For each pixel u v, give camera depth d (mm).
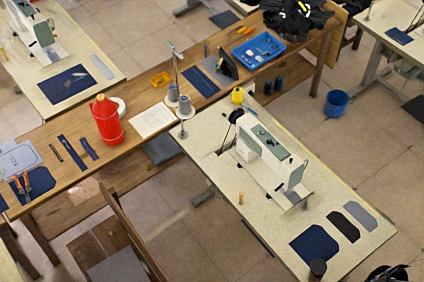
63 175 2634
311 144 3650
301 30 3257
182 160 3578
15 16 3169
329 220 2453
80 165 2669
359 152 3602
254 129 2468
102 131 2638
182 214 3315
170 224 3272
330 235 2406
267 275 3059
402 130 3717
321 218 2461
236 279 3046
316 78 3759
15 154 2717
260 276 3056
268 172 2622
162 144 3293
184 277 3058
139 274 2565
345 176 3481
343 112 3830
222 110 2890
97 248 2703
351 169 3515
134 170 3177
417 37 3227
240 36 3256
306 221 2451
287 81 3630
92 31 4425
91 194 3075
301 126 3753
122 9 4603
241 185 2579
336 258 2338
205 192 3363
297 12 3250
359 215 2469
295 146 2726
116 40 4354
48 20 3085
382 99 3902
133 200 3386
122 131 2722
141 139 2769
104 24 4480
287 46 3206
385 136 3686
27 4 3055
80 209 3016
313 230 2422
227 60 2971
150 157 3219
